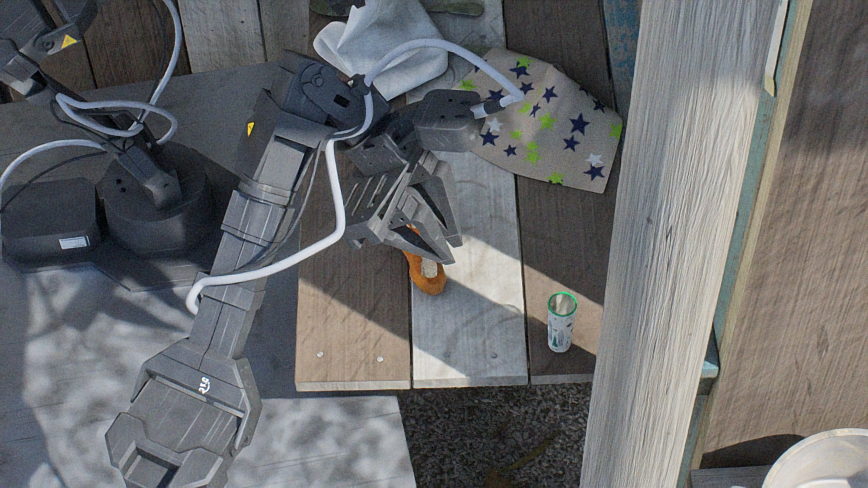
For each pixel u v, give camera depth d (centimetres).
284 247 189.2
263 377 176.8
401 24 196.4
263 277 125.7
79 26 156.3
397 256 173.4
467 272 172.0
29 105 204.4
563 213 177.3
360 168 129.2
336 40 193.4
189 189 185.0
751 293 152.3
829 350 161.2
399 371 163.4
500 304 169.1
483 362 164.1
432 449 248.0
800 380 165.6
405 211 127.8
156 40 223.2
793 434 174.6
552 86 183.7
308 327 167.1
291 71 124.6
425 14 197.1
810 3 122.3
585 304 169.0
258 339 180.3
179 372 125.0
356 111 125.5
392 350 165.1
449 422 251.4
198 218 185.9
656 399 145.6
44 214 185.7
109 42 223.1
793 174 138.4
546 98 183.5
